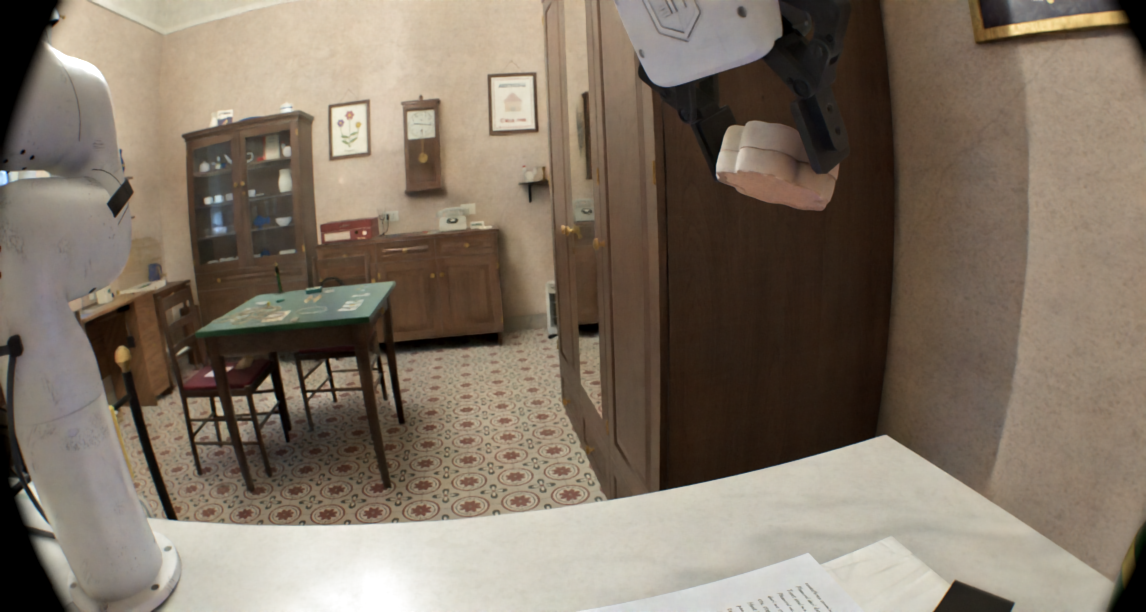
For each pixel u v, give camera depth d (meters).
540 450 2.483
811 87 0.231
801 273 1.231
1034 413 0.848
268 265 3.630
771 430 1.300
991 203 0.950
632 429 1.465
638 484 1.444
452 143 4.177
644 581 0.342
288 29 3.646
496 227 4.056
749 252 1.190
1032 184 0.821
